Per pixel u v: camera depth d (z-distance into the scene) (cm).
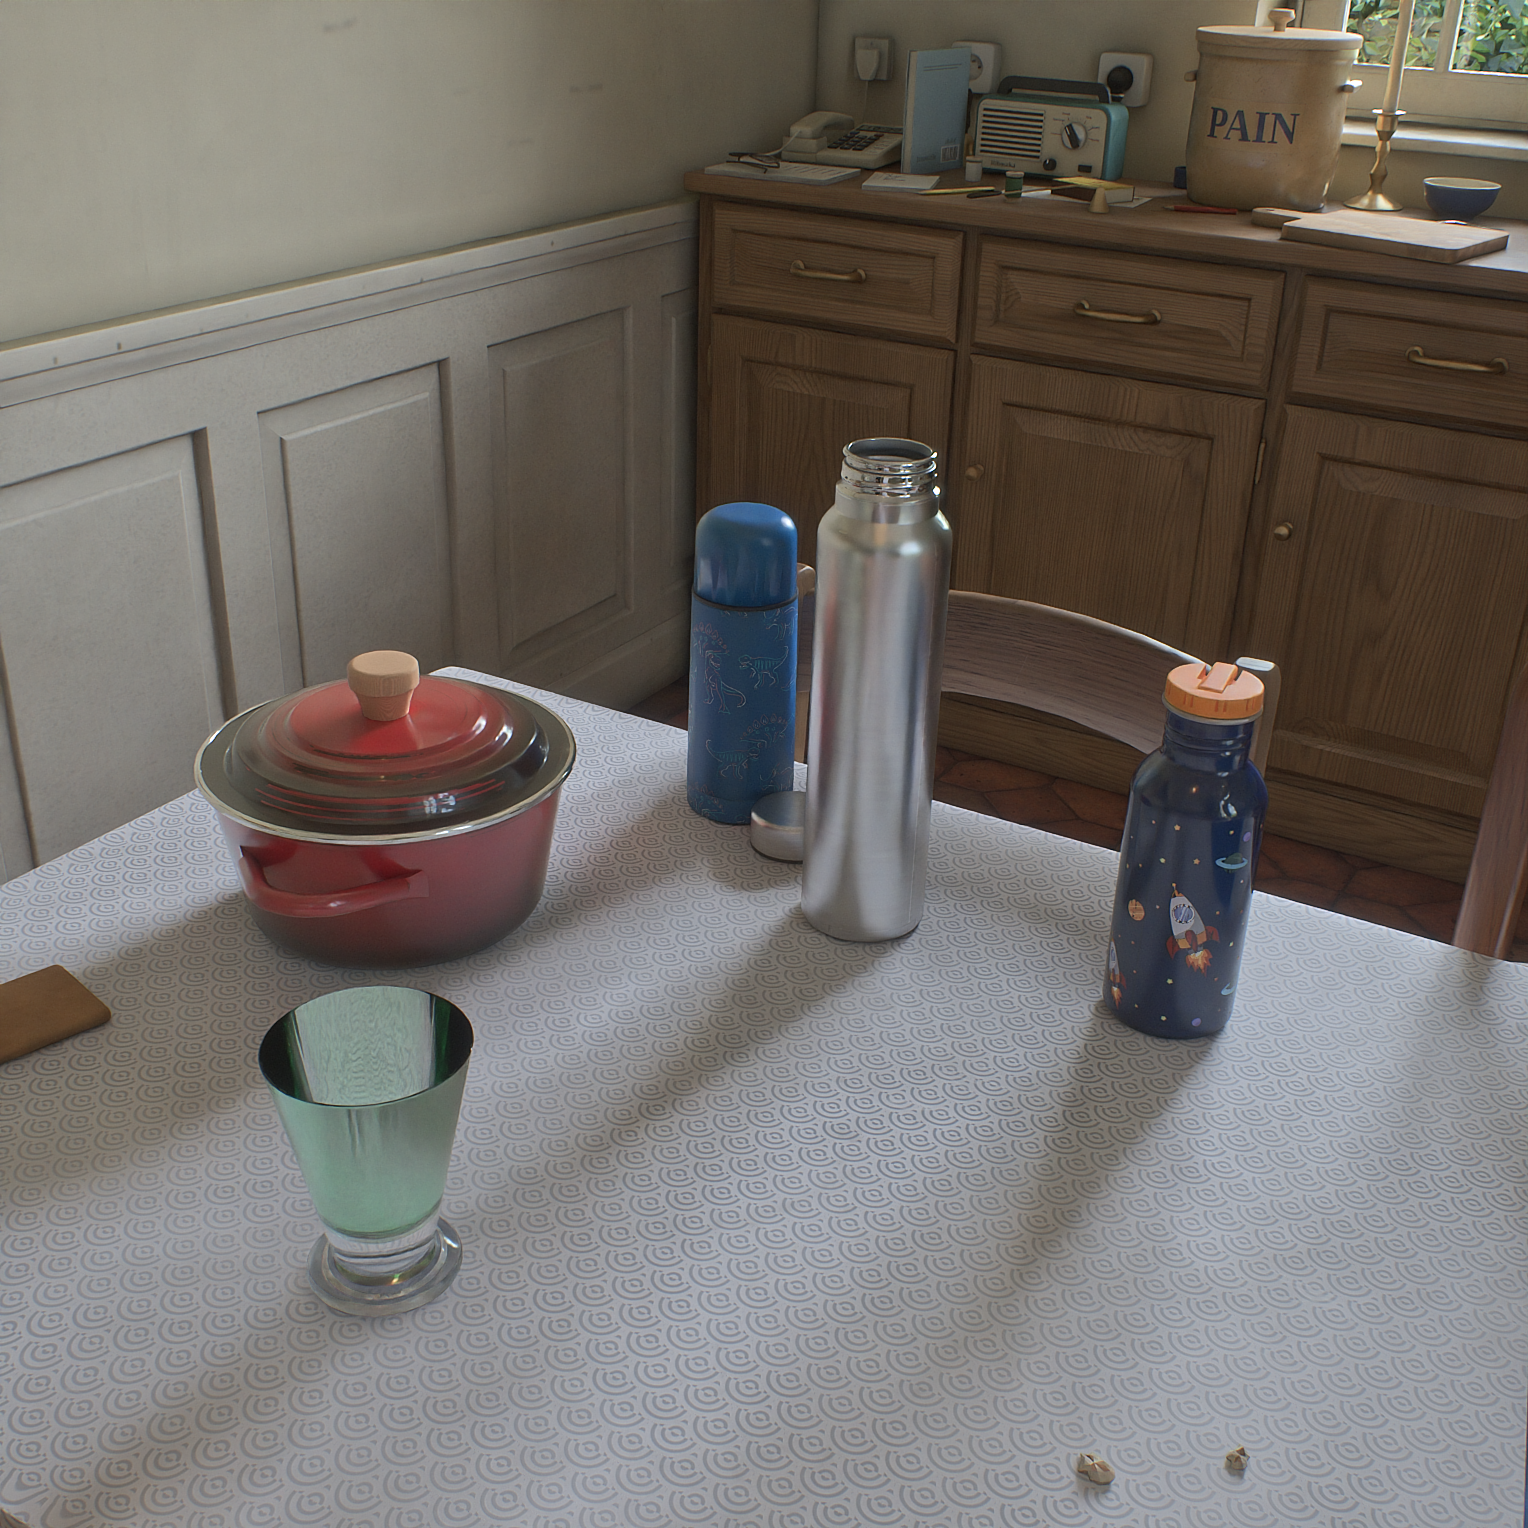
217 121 209.4
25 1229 78.6
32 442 195.6
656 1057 91.7
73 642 207.5
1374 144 279.1
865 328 283.8
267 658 235.6
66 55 189.9
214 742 100.7
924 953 101.6
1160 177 300.5
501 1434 69.1
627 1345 73.5
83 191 195.9
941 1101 89.1
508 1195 81.7
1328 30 293.0
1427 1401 72.2
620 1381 71.8
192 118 206.2
